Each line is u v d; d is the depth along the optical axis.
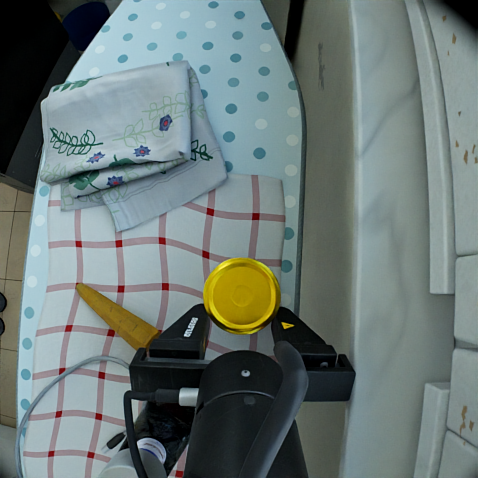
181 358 0.193
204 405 0.147
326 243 0.487
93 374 0.333
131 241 0.347
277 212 0.347
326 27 0.538
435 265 0.181
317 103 0.618
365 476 0.191
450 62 0.166
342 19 0.423
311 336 0.227
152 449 0.186
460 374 0.152
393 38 0.223
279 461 0.109
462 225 0.161
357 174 0.217
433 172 0.186
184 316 0.247
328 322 0.445
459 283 0.161
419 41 0.195
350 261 0.364
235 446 0.113
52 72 0.885
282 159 0.354
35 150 0.943
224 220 0.348
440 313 0.201
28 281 0.346
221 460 0.108
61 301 0.342
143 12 0.381
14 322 1.220
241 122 0.360
